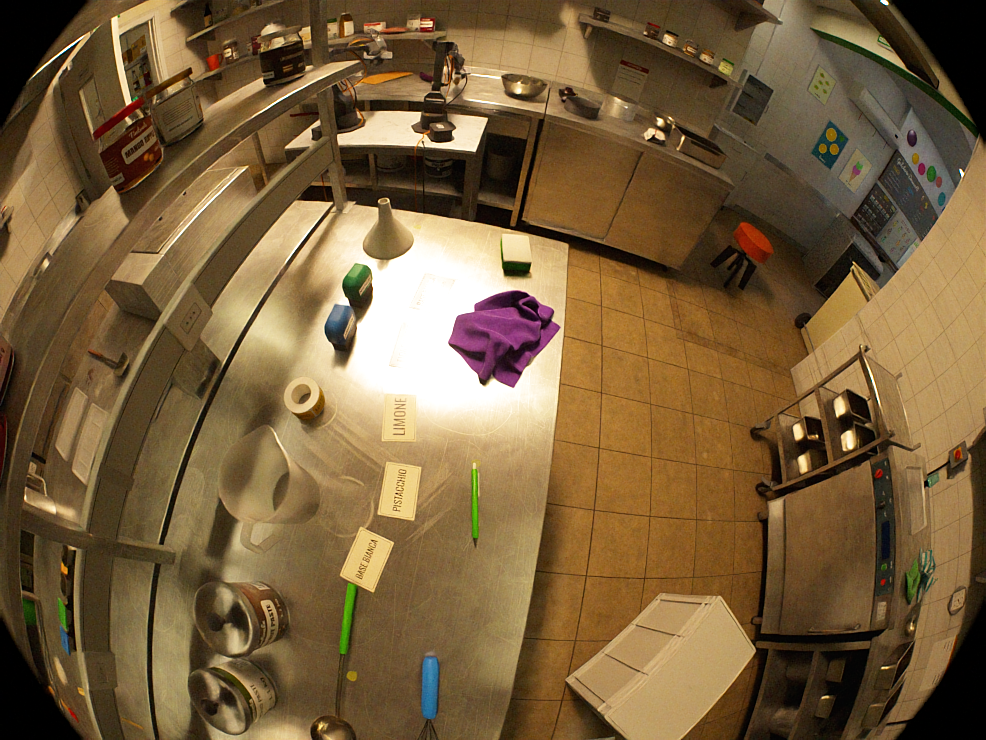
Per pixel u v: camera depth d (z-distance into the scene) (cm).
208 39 114.1
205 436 50.7
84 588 14.1
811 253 285.5
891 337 101.7
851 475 82.3
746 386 187.6
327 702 32.5
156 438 47.8
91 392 47.1
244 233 49.2
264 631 30.8
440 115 125.5
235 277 69.8
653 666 76.5
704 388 181.6
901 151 110.0
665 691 69.2
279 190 54.9
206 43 120.9
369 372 62.2
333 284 71.5
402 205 178.1
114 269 19.2
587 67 161.8
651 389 176.1
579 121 145.4
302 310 67.2
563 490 144.6
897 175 139.5
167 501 42.7
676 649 77.4
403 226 77.5
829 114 156.2
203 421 53.7
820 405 117.3
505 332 67.1
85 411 44.3
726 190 152.5
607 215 196.1
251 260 73.0
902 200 157.9
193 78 136.1
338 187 78.1
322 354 62.7
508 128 158.9
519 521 52.5
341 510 49.6
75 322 15.0
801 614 79.3
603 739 84.6
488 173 219.3
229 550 42.1
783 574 105.2
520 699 96.6
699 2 90.5
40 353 10.8
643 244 204.5
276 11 118.0
